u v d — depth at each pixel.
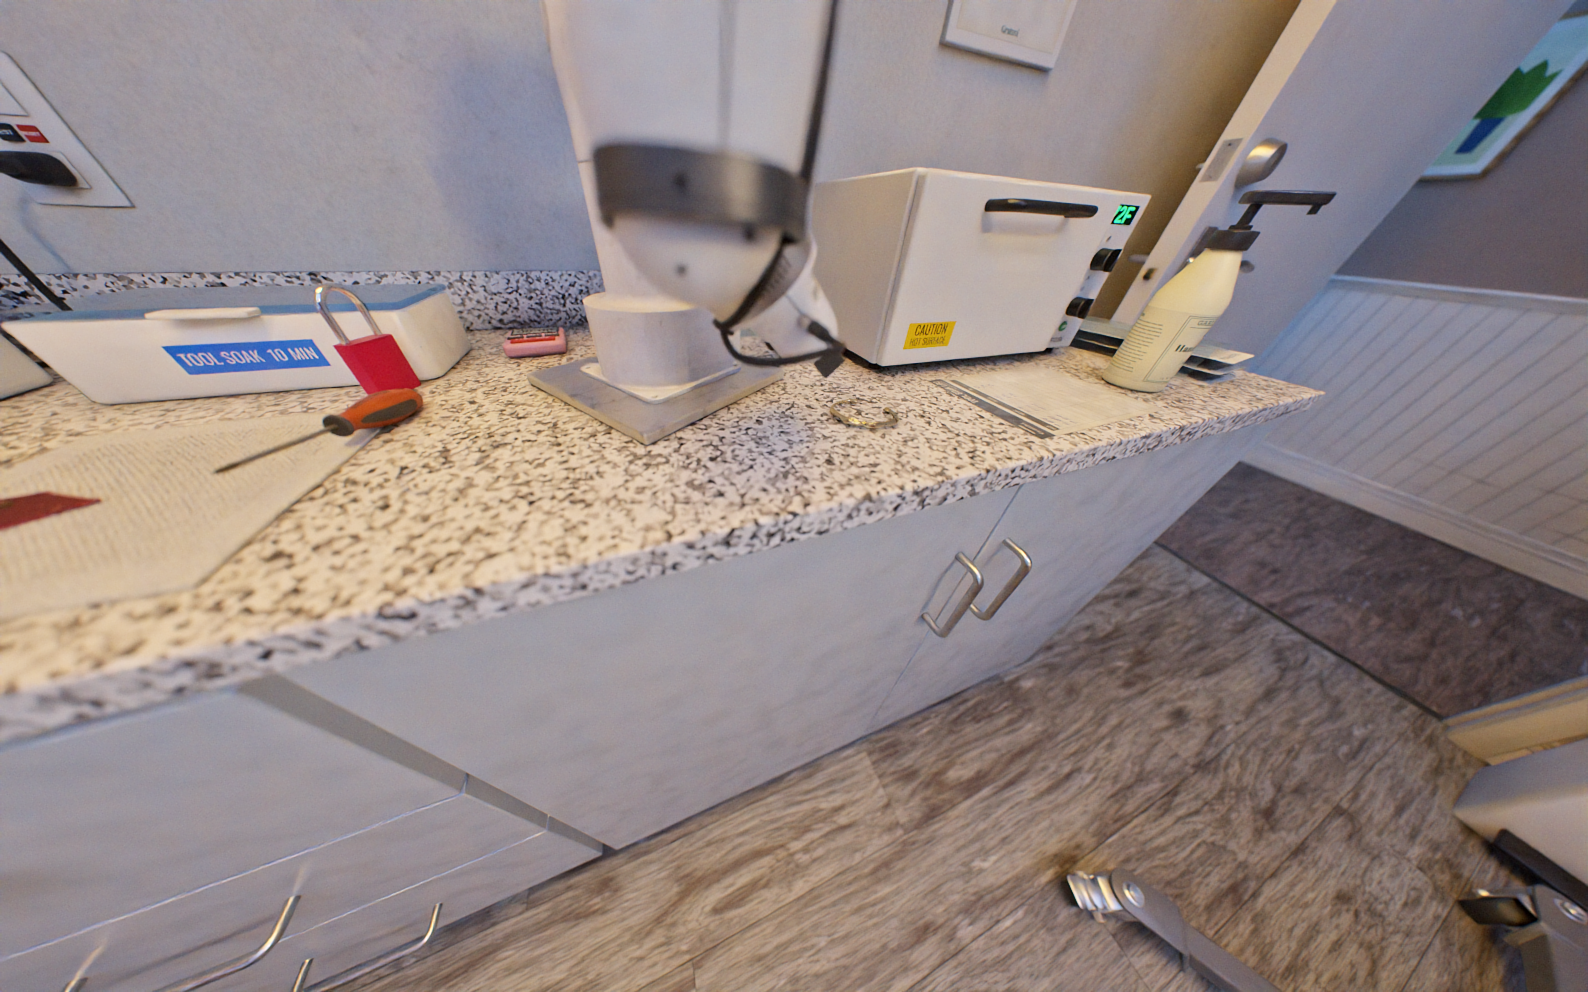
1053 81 0.604
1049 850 0.712
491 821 0.364
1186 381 0.458
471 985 0.560
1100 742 0.869
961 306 0.402
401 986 0.556
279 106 0.365
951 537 0.338
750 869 0.677
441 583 0.170
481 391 0.349
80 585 0.158
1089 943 0.618
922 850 0.706
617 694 0.297
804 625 0.341
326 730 0.208
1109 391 0.415
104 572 0.164
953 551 0.359
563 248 0.513
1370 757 0.860
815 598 0.316
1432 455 1.511
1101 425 0.341
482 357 0.429
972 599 0.359
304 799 0.236
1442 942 0.627
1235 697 0.966
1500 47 0.651
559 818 0.427
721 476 0.249
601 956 0.589
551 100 0.427
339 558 0.179
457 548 0.187
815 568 0.286
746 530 0.213
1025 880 0.677
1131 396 0.407
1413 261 1.479
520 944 0.595
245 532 0.187
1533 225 1.264
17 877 0.191
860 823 0.736
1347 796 0.796
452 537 0.194
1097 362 0.512
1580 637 1.153
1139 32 0.604
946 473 0.263
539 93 0.420
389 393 0.282
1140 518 0.521
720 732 0.441
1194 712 0.932
